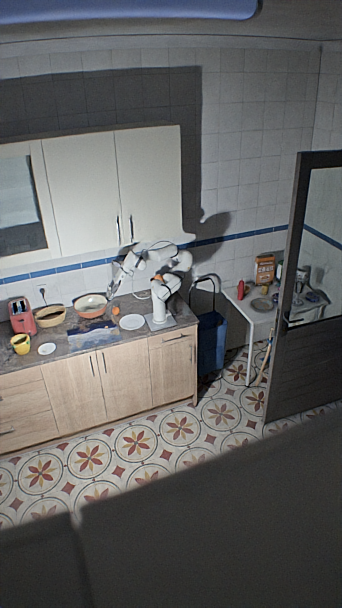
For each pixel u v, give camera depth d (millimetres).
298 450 337
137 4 980
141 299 3078
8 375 2465
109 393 2867
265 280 3515
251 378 3590
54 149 2136
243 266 3491
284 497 300
